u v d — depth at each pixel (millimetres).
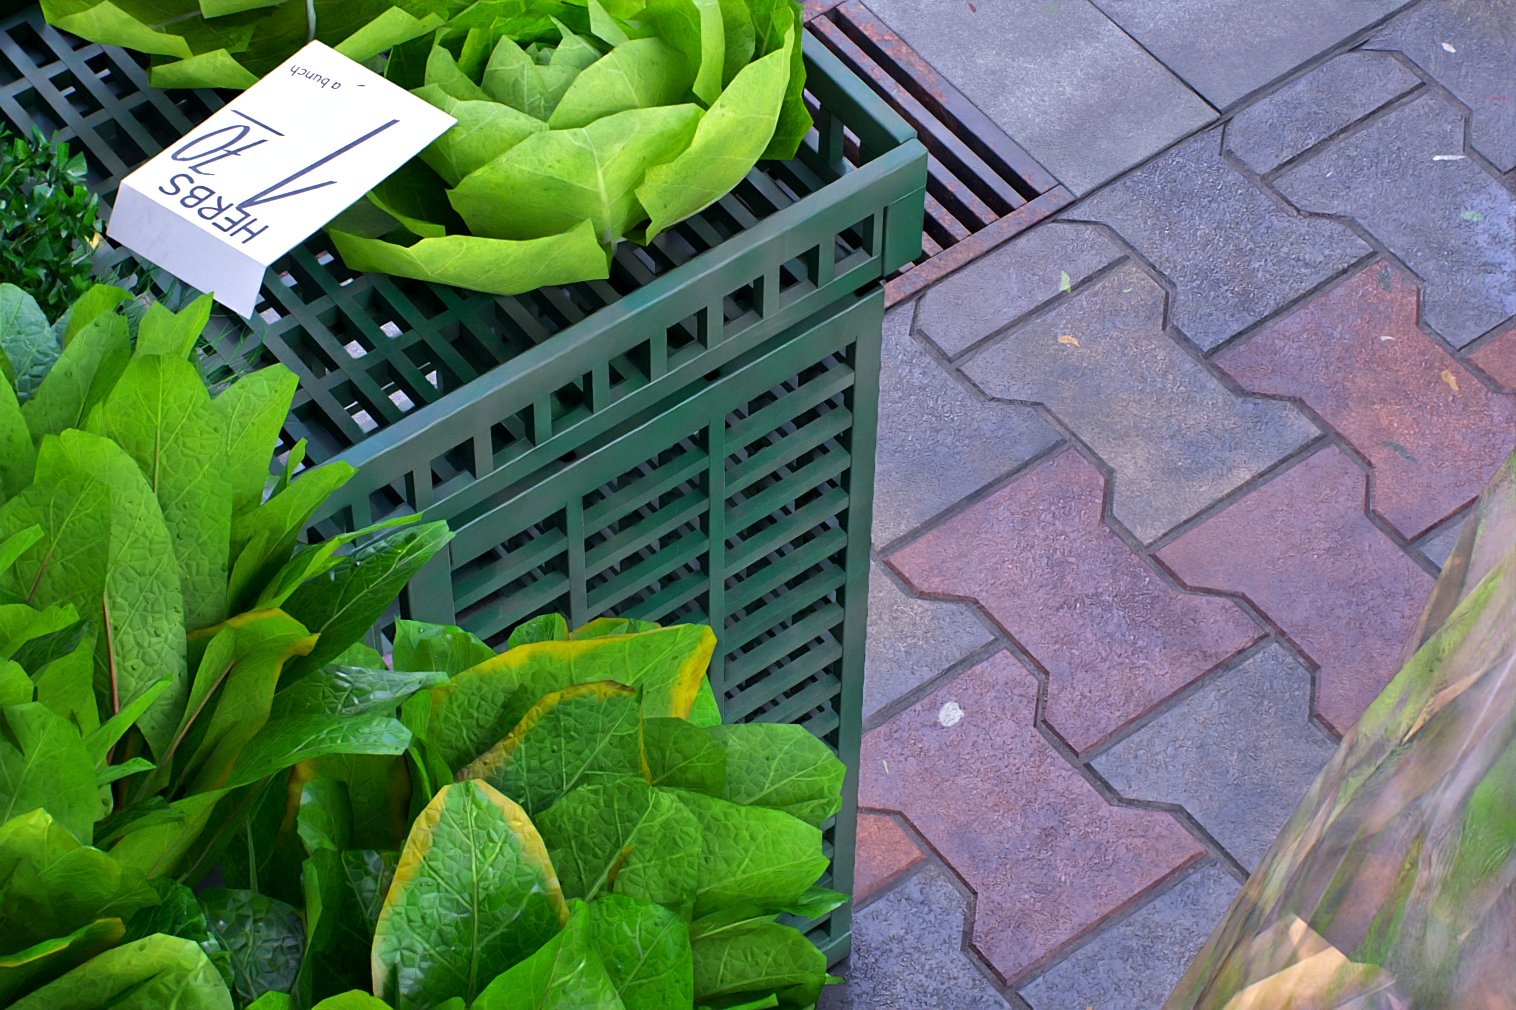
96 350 1172
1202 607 2454
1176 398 2563
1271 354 2588
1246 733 2391
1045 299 2618
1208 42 2777
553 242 1689
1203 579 2467
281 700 1216
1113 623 2445
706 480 1846
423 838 1111
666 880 1237
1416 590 2463
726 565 1909
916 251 1817
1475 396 2565
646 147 1703
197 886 1475
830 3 2799
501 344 1782
